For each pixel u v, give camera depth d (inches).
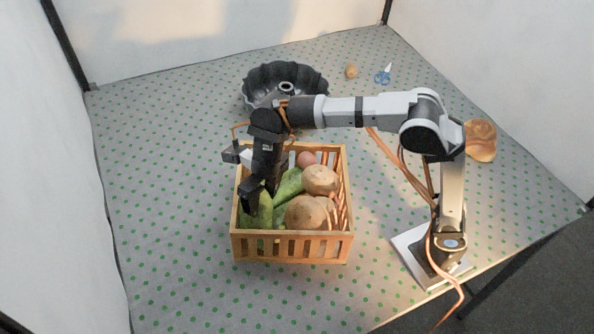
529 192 41.00
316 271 33.74
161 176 39.23
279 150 28.13
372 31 59.56
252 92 46.72
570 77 38.16
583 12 35.31
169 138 42.62
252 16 50.51
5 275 13.01
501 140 45.85
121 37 44.77
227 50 52.47
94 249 26.04
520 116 44.35
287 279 33.10
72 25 41.38
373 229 36.84
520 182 41.81
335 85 50.44
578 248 75.19
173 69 50.43
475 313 65.58
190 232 35.38
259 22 51.57
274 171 29.17
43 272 16.47
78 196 27.47
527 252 47.20
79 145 33.04
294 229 31.47
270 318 30.91
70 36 42.06
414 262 34.36
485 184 41.31
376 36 58.71
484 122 44.83
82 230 24.66
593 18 34.82
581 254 74.35
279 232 30.39
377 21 60.36
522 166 43.36
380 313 31.73
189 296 31.61
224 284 32.46
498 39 43.90
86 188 30.29
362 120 24.42
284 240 31.29
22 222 15.94
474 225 37.86
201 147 42.08
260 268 33.59
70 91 37.55
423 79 52.54
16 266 14.04
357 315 31.50
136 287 31.80
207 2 46.33
